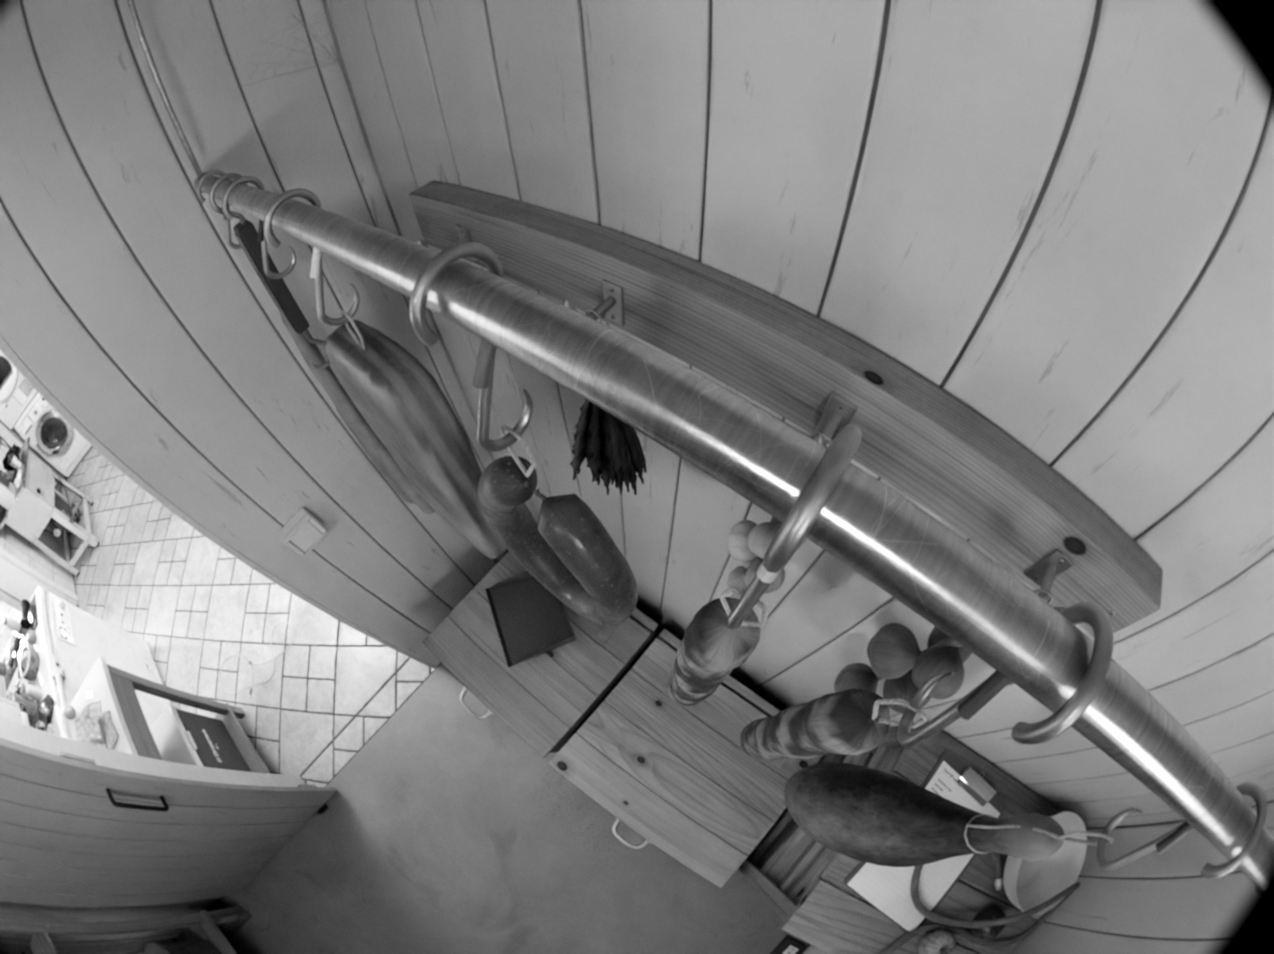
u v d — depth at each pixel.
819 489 0.098
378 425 0.412
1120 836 0.383
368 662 1.839
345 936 1.184
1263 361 0.079
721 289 0.392
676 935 1.228
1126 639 0.288
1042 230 0.186
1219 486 0.146
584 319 0.138
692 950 1.186
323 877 1.327
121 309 0.412
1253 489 0.114
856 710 0.207
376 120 0.536
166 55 0.246
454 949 1.201
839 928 0.535
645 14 0.244
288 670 1.815
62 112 0.168
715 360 0.437
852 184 0.269
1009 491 0.290
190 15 0.228
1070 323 0.208
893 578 0.099
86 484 2.542
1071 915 0.348
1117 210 0.134
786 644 0.931
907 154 0.221
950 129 0.187
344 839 1.432
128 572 2.097
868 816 0.322
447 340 0.979
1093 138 0.118
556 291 0.520
